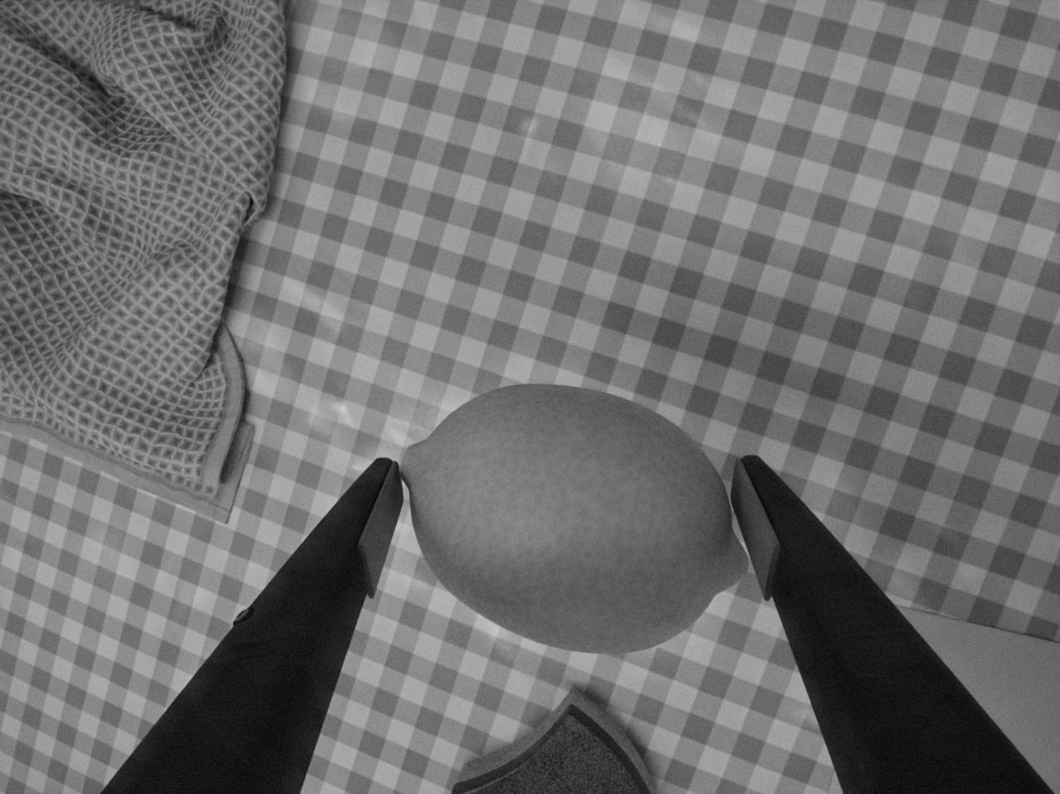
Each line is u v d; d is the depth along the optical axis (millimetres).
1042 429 293
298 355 350
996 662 299
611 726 323
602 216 321
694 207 314
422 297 338
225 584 363
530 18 323
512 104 326
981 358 296
